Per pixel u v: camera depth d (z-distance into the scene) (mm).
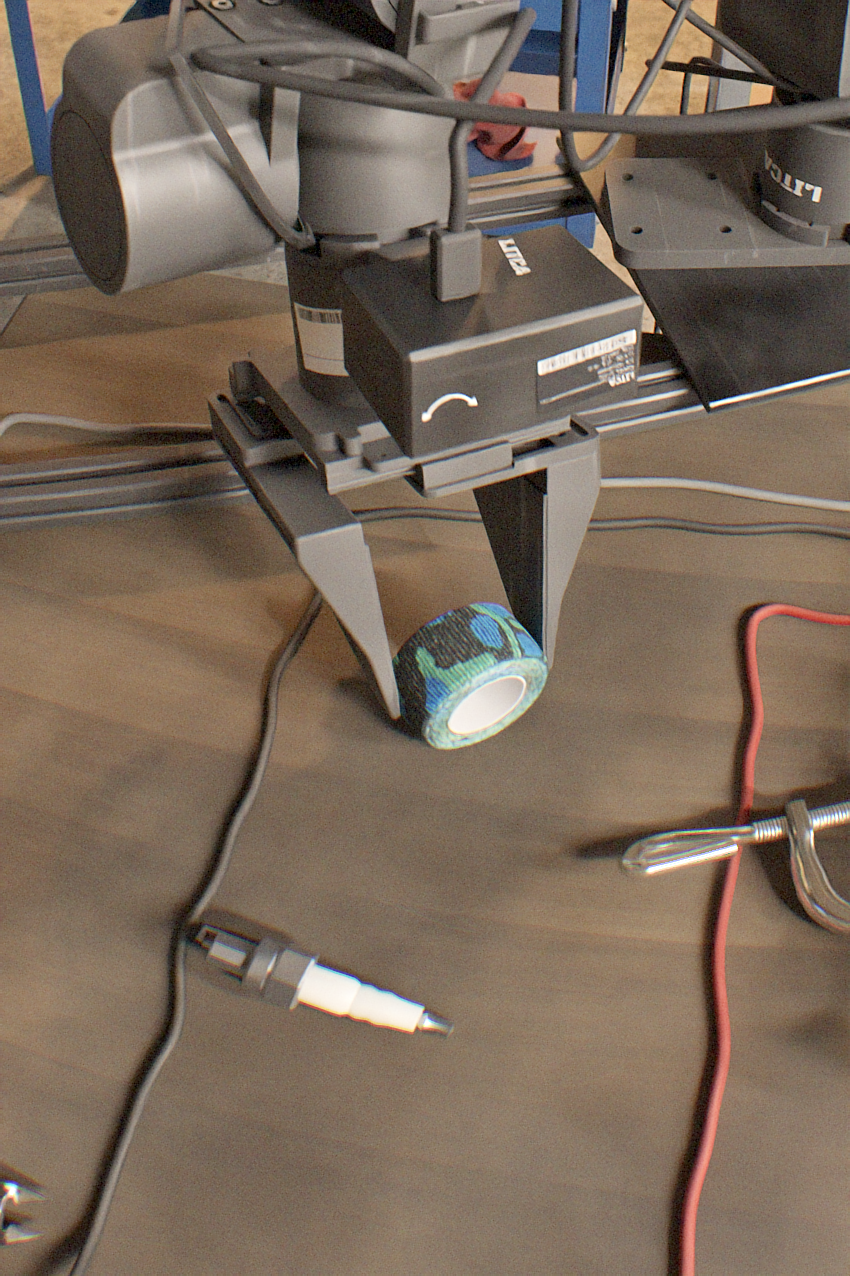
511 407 331
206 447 502
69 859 356
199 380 563
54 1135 263
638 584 468
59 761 392
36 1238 239
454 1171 262
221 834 372
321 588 376
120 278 356
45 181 2022
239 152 355
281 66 359
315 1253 240
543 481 405
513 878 359
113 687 422
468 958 332
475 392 324
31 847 358
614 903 349
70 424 533
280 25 382
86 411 544
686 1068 290
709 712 416
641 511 500
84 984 313
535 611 414
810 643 439
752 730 404
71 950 324
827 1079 281
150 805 380
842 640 439
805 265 588
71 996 308
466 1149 268
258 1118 275
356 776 395
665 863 344
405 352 315
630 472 518
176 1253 239
